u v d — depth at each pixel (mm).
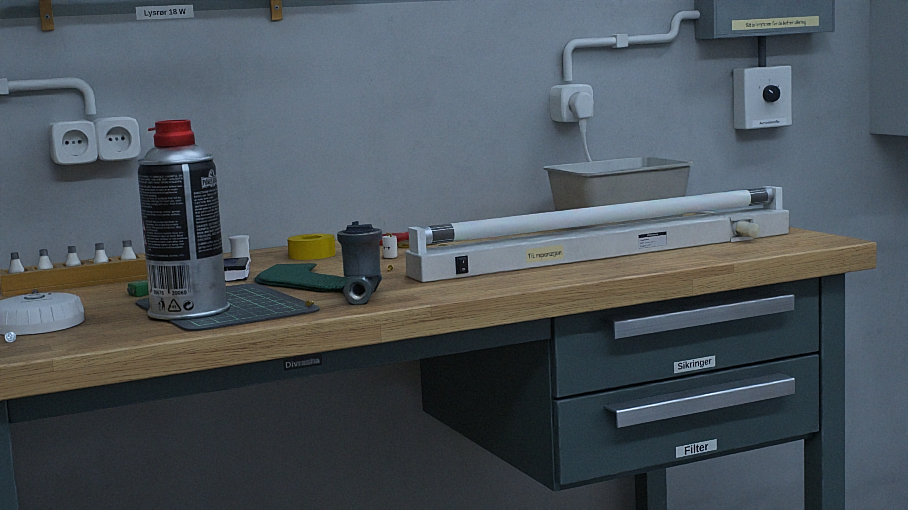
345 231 1680
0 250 1993
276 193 2159
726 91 2495
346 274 1682
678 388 1854
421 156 2256
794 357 1938
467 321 1657
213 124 2100
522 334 1744
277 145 2148
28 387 1446
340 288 1740
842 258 1892
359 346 1650
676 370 1848
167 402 2132
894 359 2761
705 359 1866
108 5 2008
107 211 2050
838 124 2615
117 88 2031
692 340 1852
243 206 2139
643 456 1845
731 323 1876
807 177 2602
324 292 1750
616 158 2416
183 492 2164
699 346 1859
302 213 2182
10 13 1952
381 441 2299
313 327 1573
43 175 2004
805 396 1950
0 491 1486
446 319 1645
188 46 2067
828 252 1880
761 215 1995
